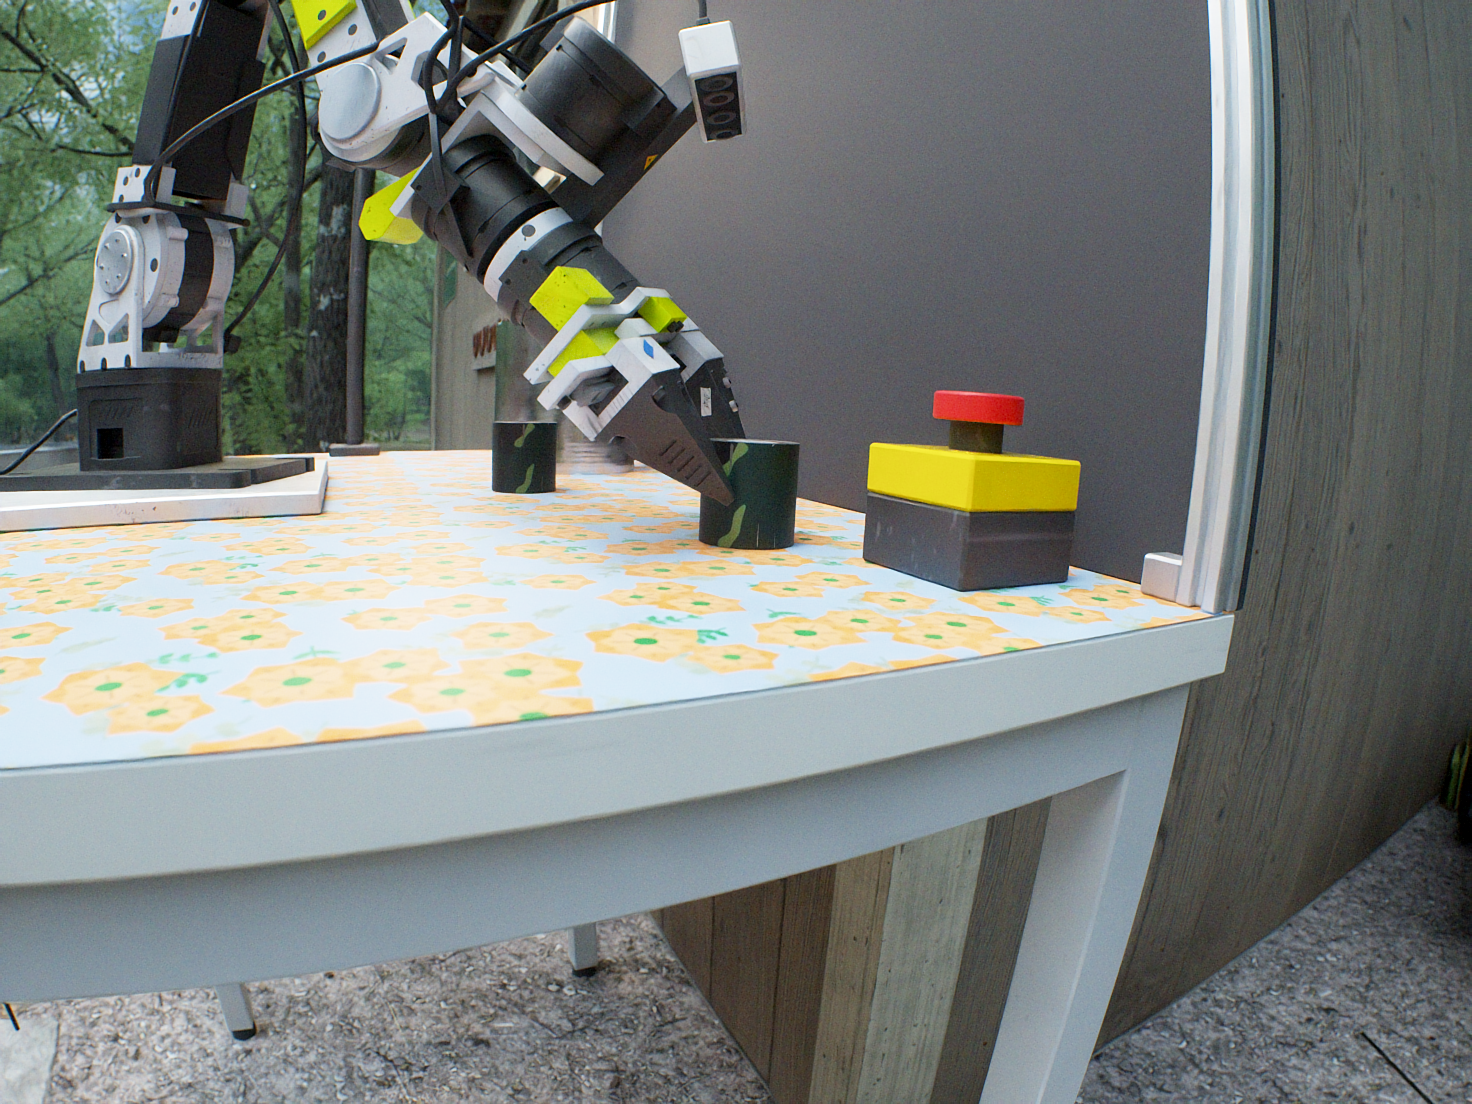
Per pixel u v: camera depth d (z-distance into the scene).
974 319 0.432
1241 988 1.155
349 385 0.864
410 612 0.243
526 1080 0.967
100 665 0.172
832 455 0.566
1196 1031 1.066
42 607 0.215
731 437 0.417
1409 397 1.122
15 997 0.127
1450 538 1.378
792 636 0.241
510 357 0.693
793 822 0.223
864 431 0.531
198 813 0.137
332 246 3.566
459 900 0.179
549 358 0.323
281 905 0.158
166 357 0.435
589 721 0.175
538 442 0.554
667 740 0.186
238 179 0.445
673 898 0.209
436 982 1.141
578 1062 1.013
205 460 0.481
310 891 0.161
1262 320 0.276
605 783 0.180
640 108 0.337
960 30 0.410
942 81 0.430
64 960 0.133
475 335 2.663
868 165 0.502
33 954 0.129
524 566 0.319
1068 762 0.282
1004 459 0.310
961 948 0.775
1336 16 0.840
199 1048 0.899
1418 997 1.054
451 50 0.319
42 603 0.220
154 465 0.434
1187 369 0.317
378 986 1.109
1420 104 1.020
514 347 0.689
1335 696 1.171
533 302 0.318
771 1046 0.973
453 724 0.162
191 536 0.350
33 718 0.137
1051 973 0.342
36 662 0.168
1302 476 0.952
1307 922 1.321
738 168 0.660
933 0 0.425
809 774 0.209
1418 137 1.025
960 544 0.310
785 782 0.218
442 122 0.377
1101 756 0.292
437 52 0.313
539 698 0.180
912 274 0.474
